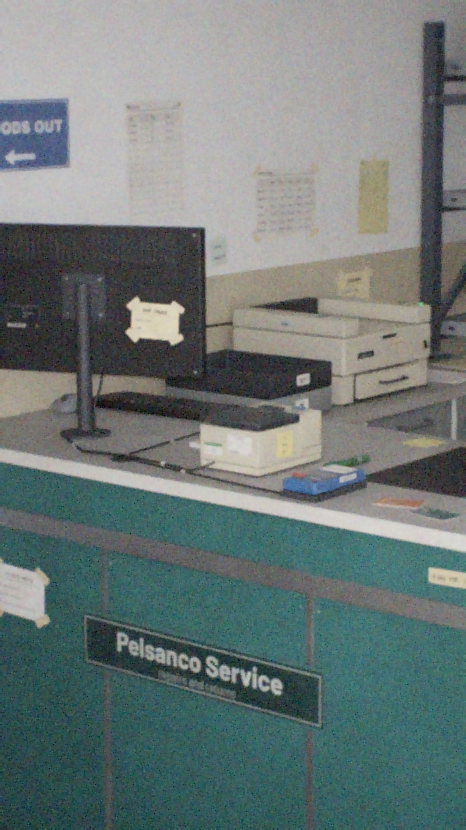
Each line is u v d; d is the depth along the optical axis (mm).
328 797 3406
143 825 3739
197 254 3828
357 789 3358
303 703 3405
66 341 3956
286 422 3576
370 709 3310
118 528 3657
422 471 3575
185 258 3837
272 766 3485
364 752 3334
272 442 3549
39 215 4207
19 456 3795
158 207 4511
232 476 3552
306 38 4884
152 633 3633
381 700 3291
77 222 4304
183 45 4515
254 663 3470
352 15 5028
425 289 5409
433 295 5446
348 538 3284
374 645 3282
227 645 3510
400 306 4752
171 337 3879
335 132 5031
